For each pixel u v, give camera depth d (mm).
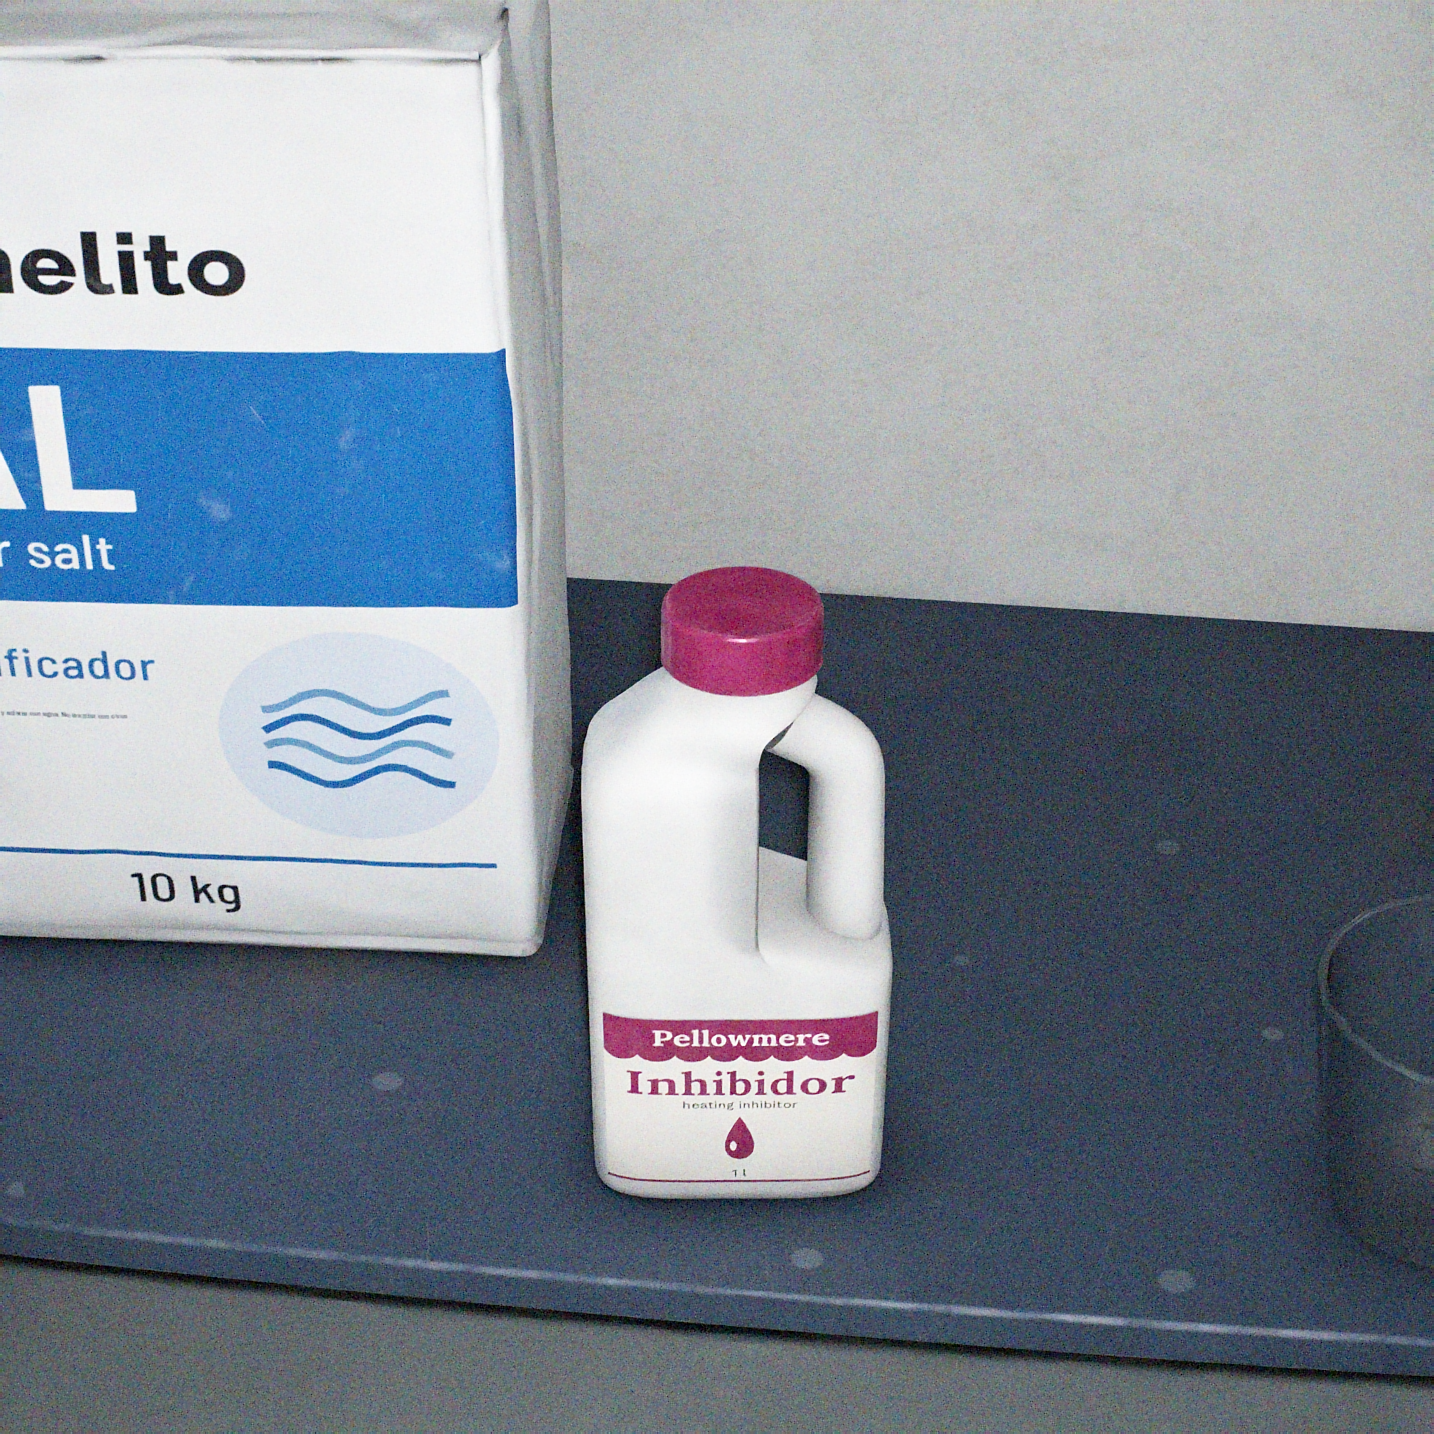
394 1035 1023
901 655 1258
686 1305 915
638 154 1199
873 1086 917
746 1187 939
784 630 819
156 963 1059
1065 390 1243
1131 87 1153
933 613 1291
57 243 887
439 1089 997
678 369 1261
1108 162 1175
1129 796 1161
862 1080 913
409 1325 1142
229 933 1064
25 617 974
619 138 1196
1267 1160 964
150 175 875
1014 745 1194
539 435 971
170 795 1019
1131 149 1170
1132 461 1261
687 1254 924
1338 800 1158
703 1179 936
